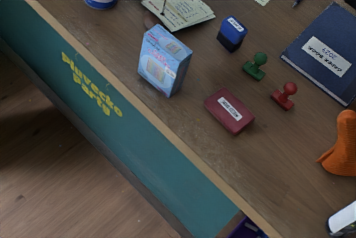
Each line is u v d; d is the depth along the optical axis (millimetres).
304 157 874
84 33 932
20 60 1747
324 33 1045
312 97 957
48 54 1497
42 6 949
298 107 936
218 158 837
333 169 858
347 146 781
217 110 873
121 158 1571
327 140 906
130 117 1312
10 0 1462
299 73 986
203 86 918
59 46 1389
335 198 839
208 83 925
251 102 920
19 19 1503
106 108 1403
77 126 1711
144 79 900
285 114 920
